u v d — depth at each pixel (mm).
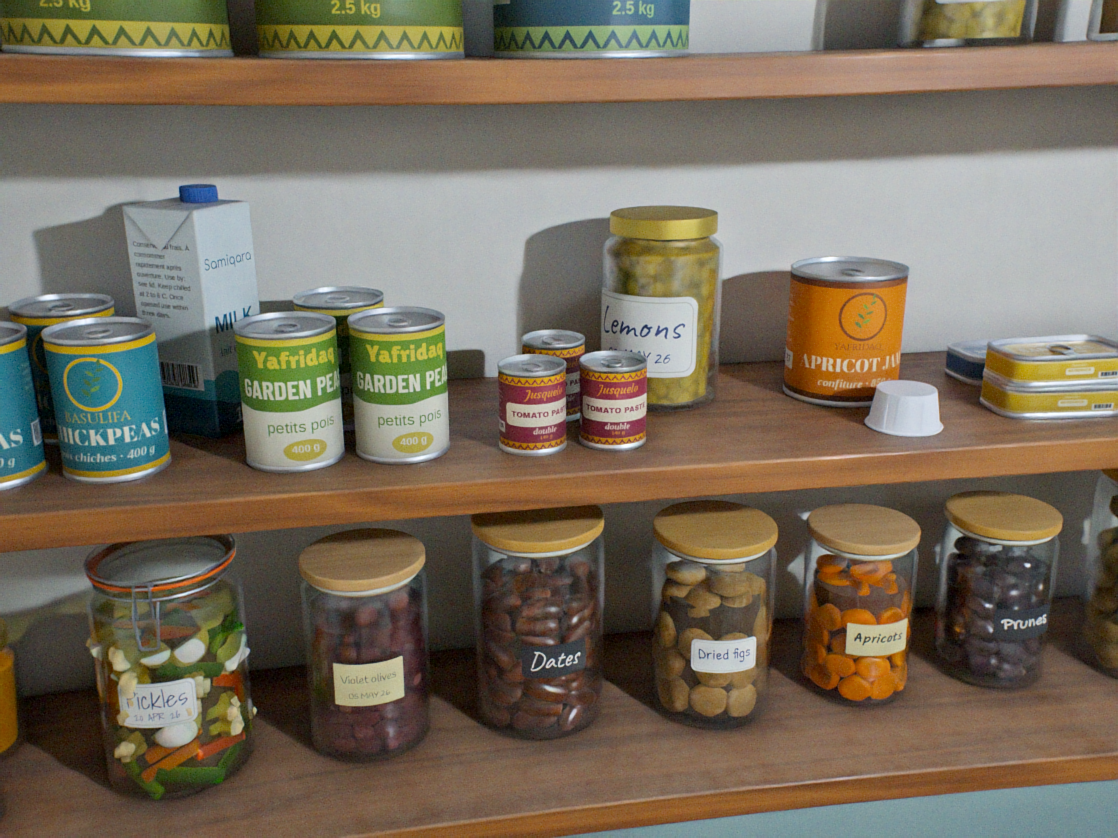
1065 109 1138
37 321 895
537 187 1068
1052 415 975
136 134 993
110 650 929
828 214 1128
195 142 1003
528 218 1075
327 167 1028
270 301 1056
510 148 1052
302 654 1172
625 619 1229
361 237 1053
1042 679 1146
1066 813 1414
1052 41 1106
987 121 1128
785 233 1126
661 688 1075
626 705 1094
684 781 985
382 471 864
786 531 1230
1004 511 1113
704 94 789
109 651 930
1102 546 1131
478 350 1106
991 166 1143
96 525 804
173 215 884
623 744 1035
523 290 1096
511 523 1013
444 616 1188
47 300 954
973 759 1020
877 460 900
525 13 833
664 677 1066
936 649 1168
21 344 831
